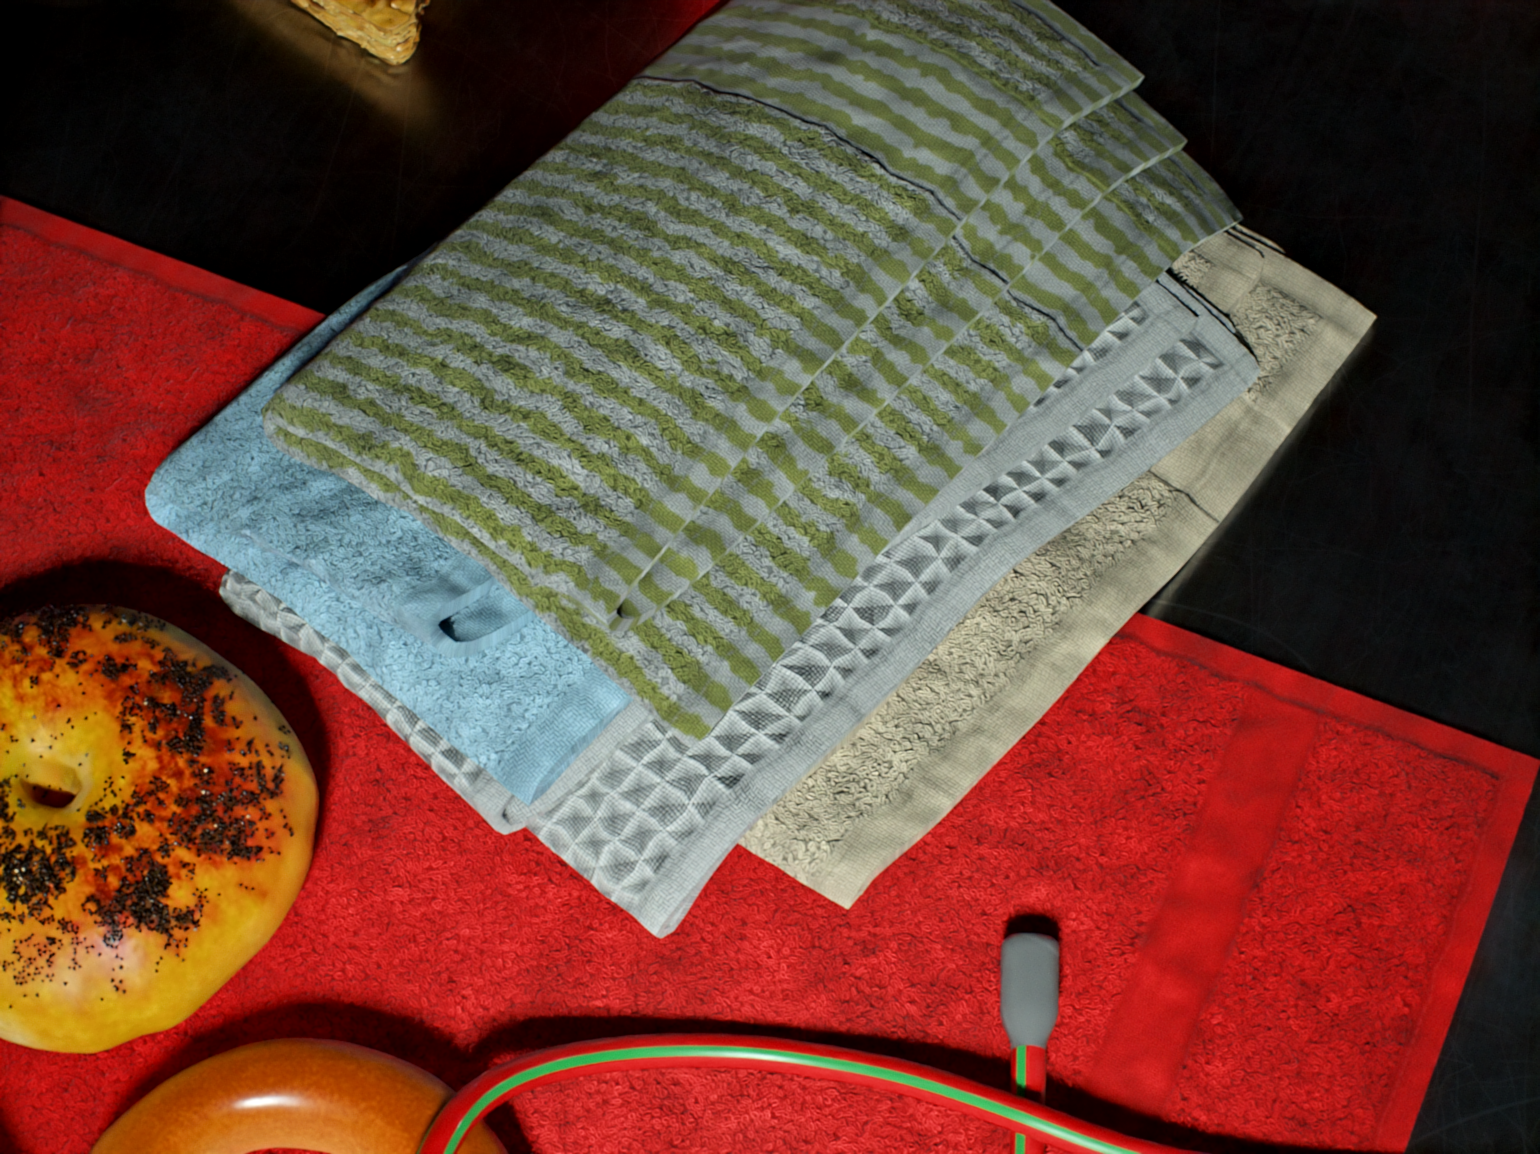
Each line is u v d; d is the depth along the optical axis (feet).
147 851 2.204
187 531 2.472
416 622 2.276
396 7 2.776
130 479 2.544
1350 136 2.766
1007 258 2.492
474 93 2.794
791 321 2.410
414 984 2.290
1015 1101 2.181
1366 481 2.557
